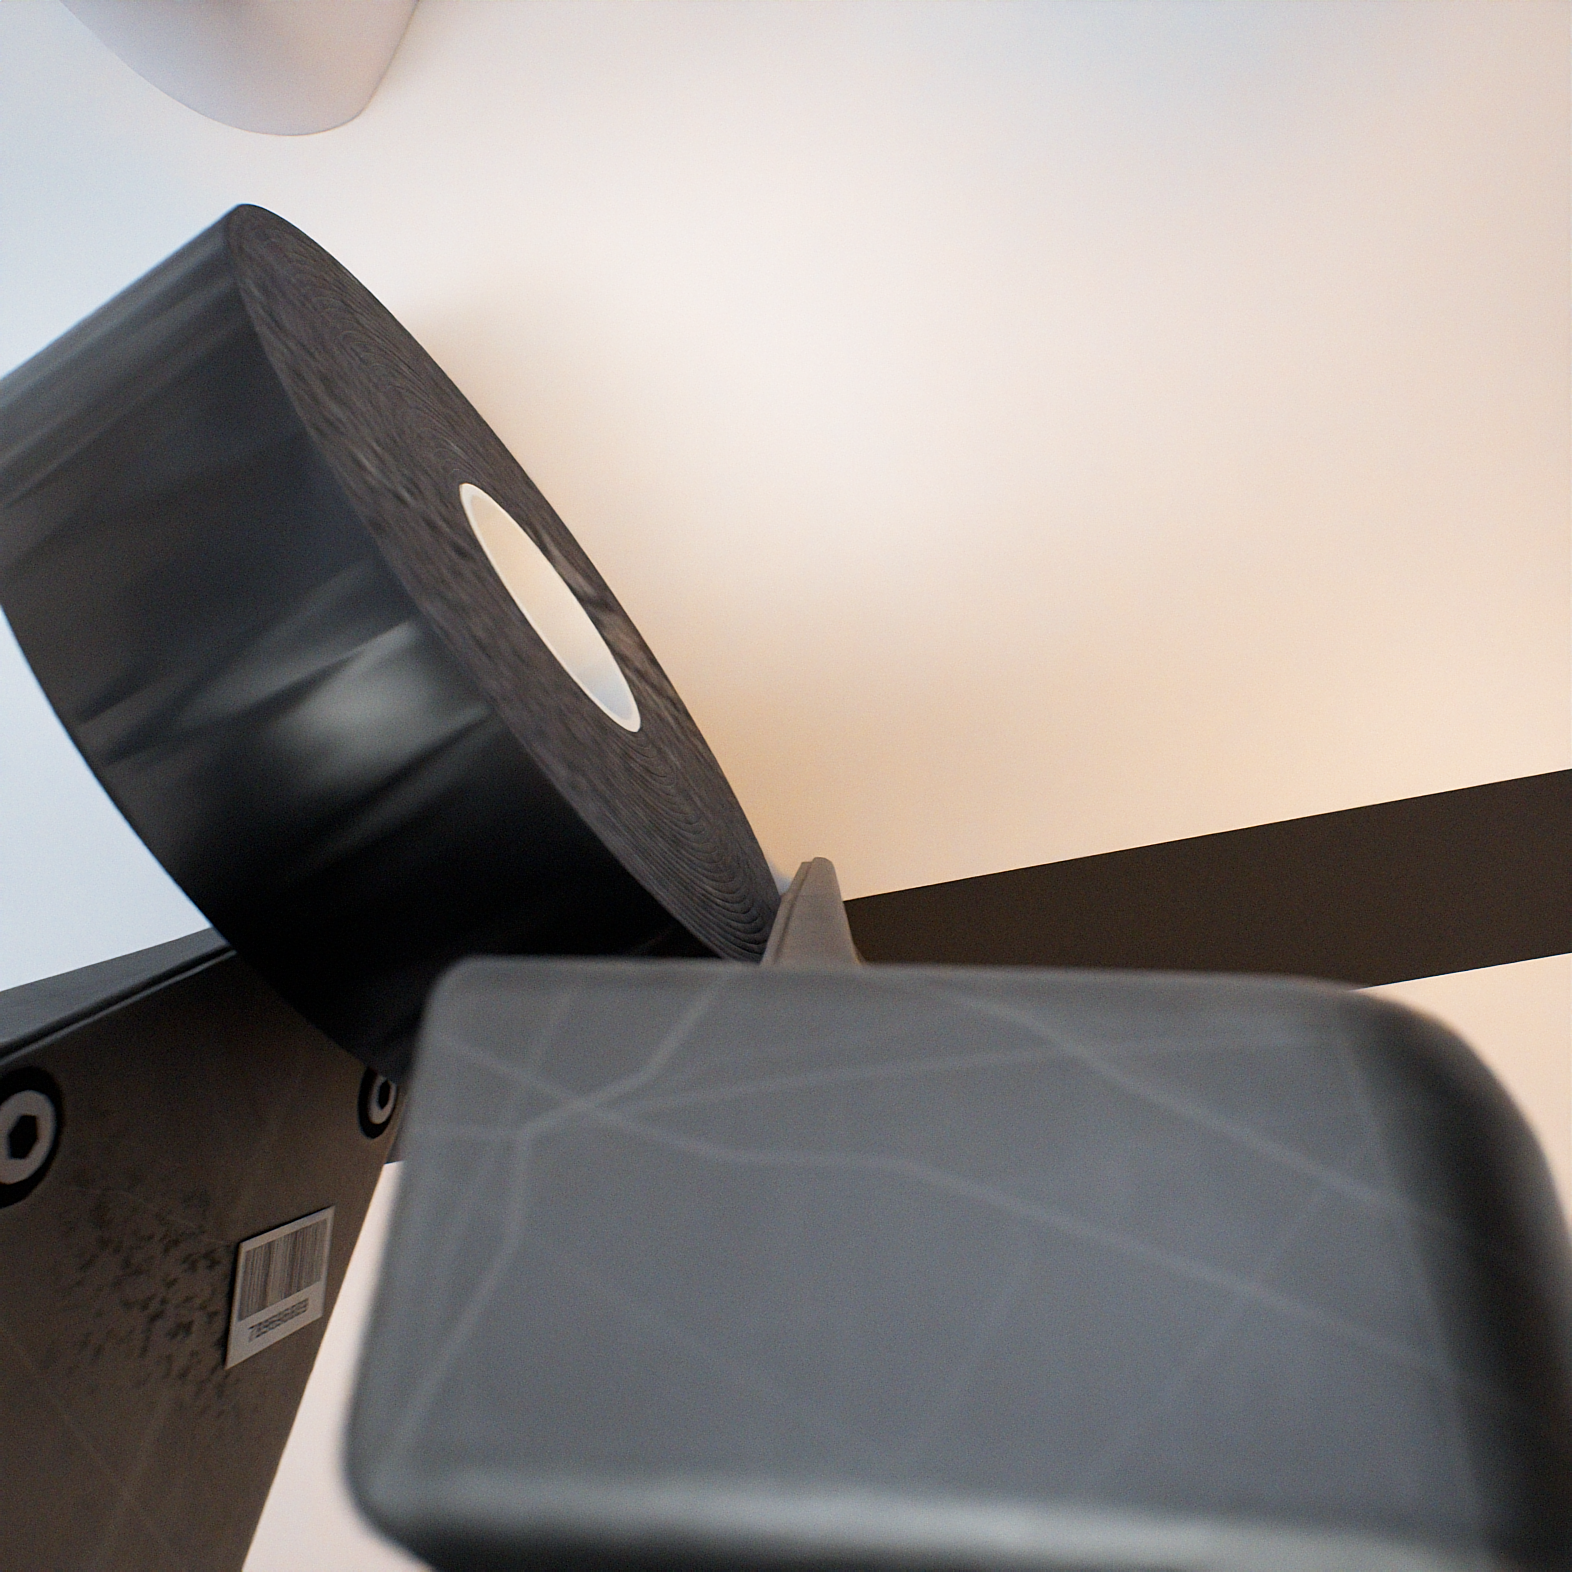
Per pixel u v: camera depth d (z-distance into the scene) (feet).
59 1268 0.288
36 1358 0.283
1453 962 0.601
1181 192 0.536
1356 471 0.558
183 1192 0.330
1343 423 0.555
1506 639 0.573
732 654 0.573
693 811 0.442
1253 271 0.543
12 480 0.323
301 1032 0.381
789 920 0.365
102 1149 0.299
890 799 0.587
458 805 0.308
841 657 0.574
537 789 0.308
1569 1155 0.621
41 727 0.580
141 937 0.599
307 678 0.300
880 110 0.530
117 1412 0.311
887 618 0.570
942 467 0.558
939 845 0.591
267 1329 0.371
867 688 0.576
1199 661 0.574
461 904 0.318
